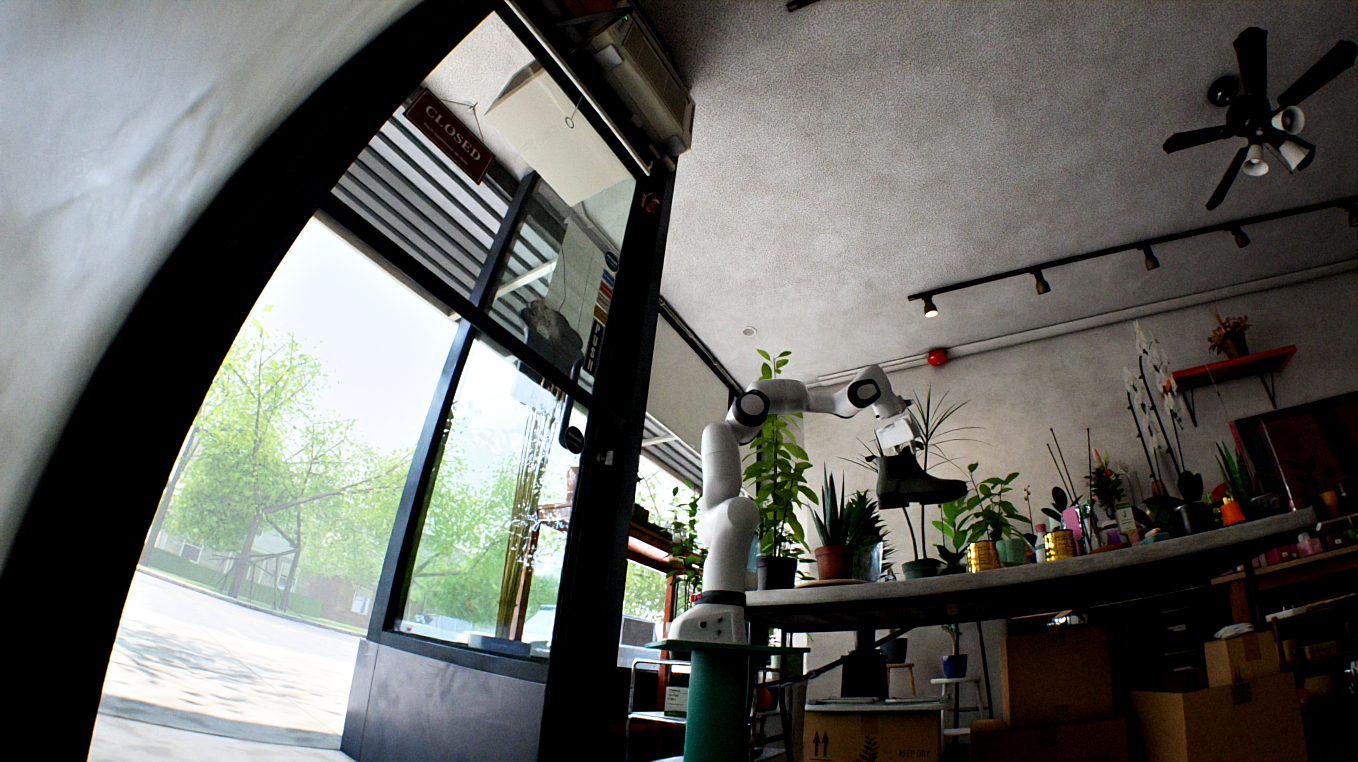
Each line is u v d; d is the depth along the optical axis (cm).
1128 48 153.1
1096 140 200.3
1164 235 238.9
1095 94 178.9
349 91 69.5
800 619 185.5
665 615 277.8
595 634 104.3
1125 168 208.8
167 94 15.6
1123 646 179.5
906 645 292.4
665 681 259.3
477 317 89.8
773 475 195.8
